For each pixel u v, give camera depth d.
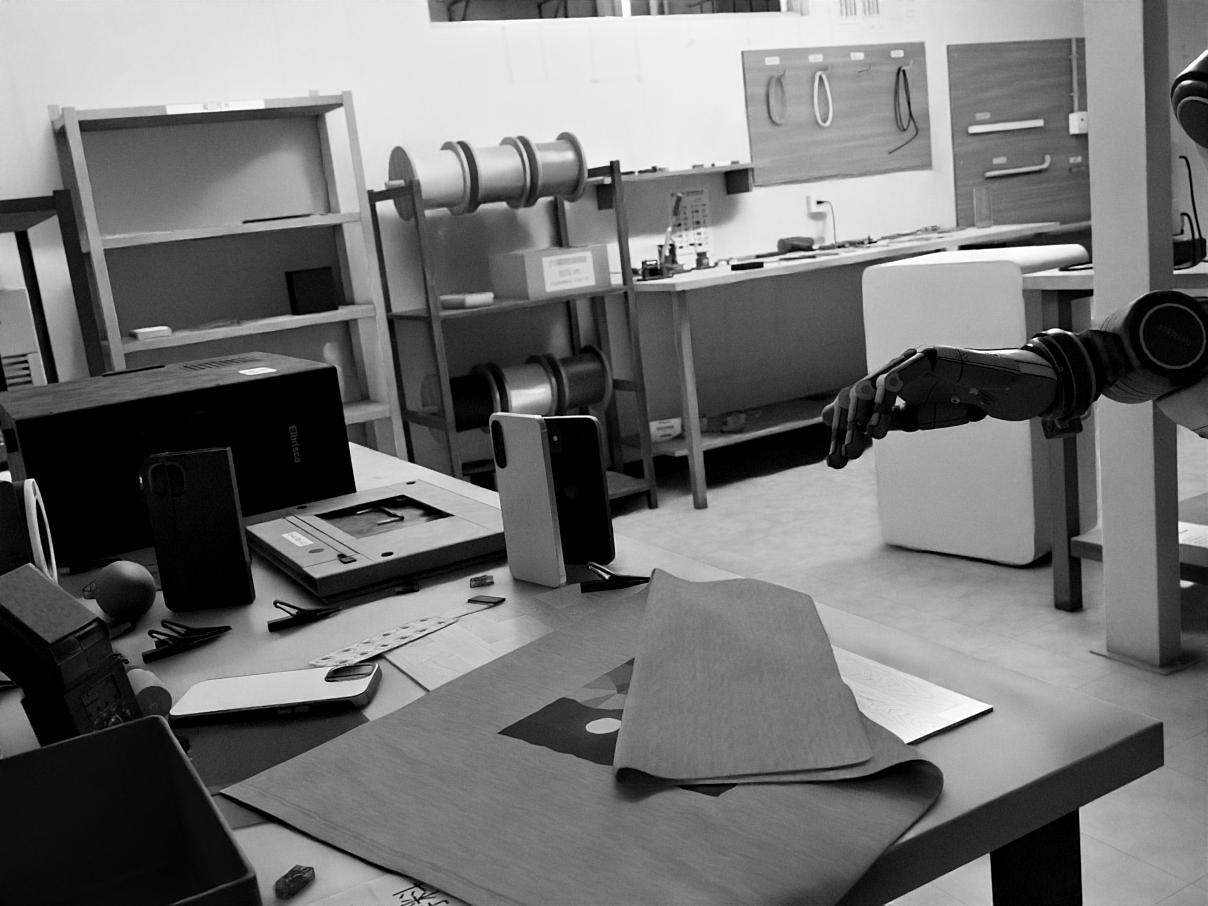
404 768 0.773
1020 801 0.665
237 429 1.497
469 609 1.079
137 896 0.654
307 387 1.535
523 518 1.125
